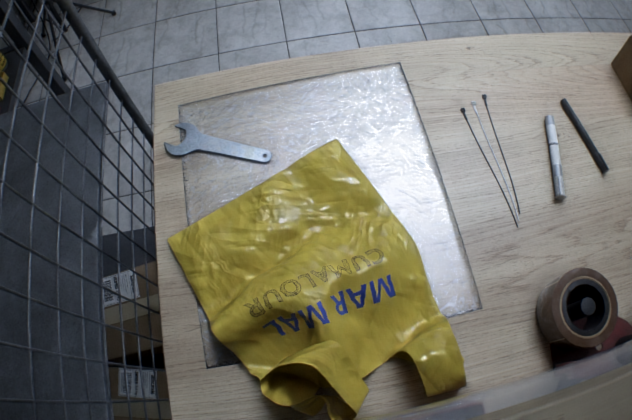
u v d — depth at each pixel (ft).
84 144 2.194
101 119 2.208
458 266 1.902
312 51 6.042
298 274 1.759
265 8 6.395
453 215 1.986
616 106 2.189
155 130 2.201
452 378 1.576
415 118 2.174
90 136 2.210
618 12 6.380
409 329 1.799
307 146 2.134
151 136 3.016
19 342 1.818
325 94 2.239
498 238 1.940
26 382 1.748
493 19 6.237
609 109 2.181
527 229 1.950
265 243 1.904
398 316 1.804
